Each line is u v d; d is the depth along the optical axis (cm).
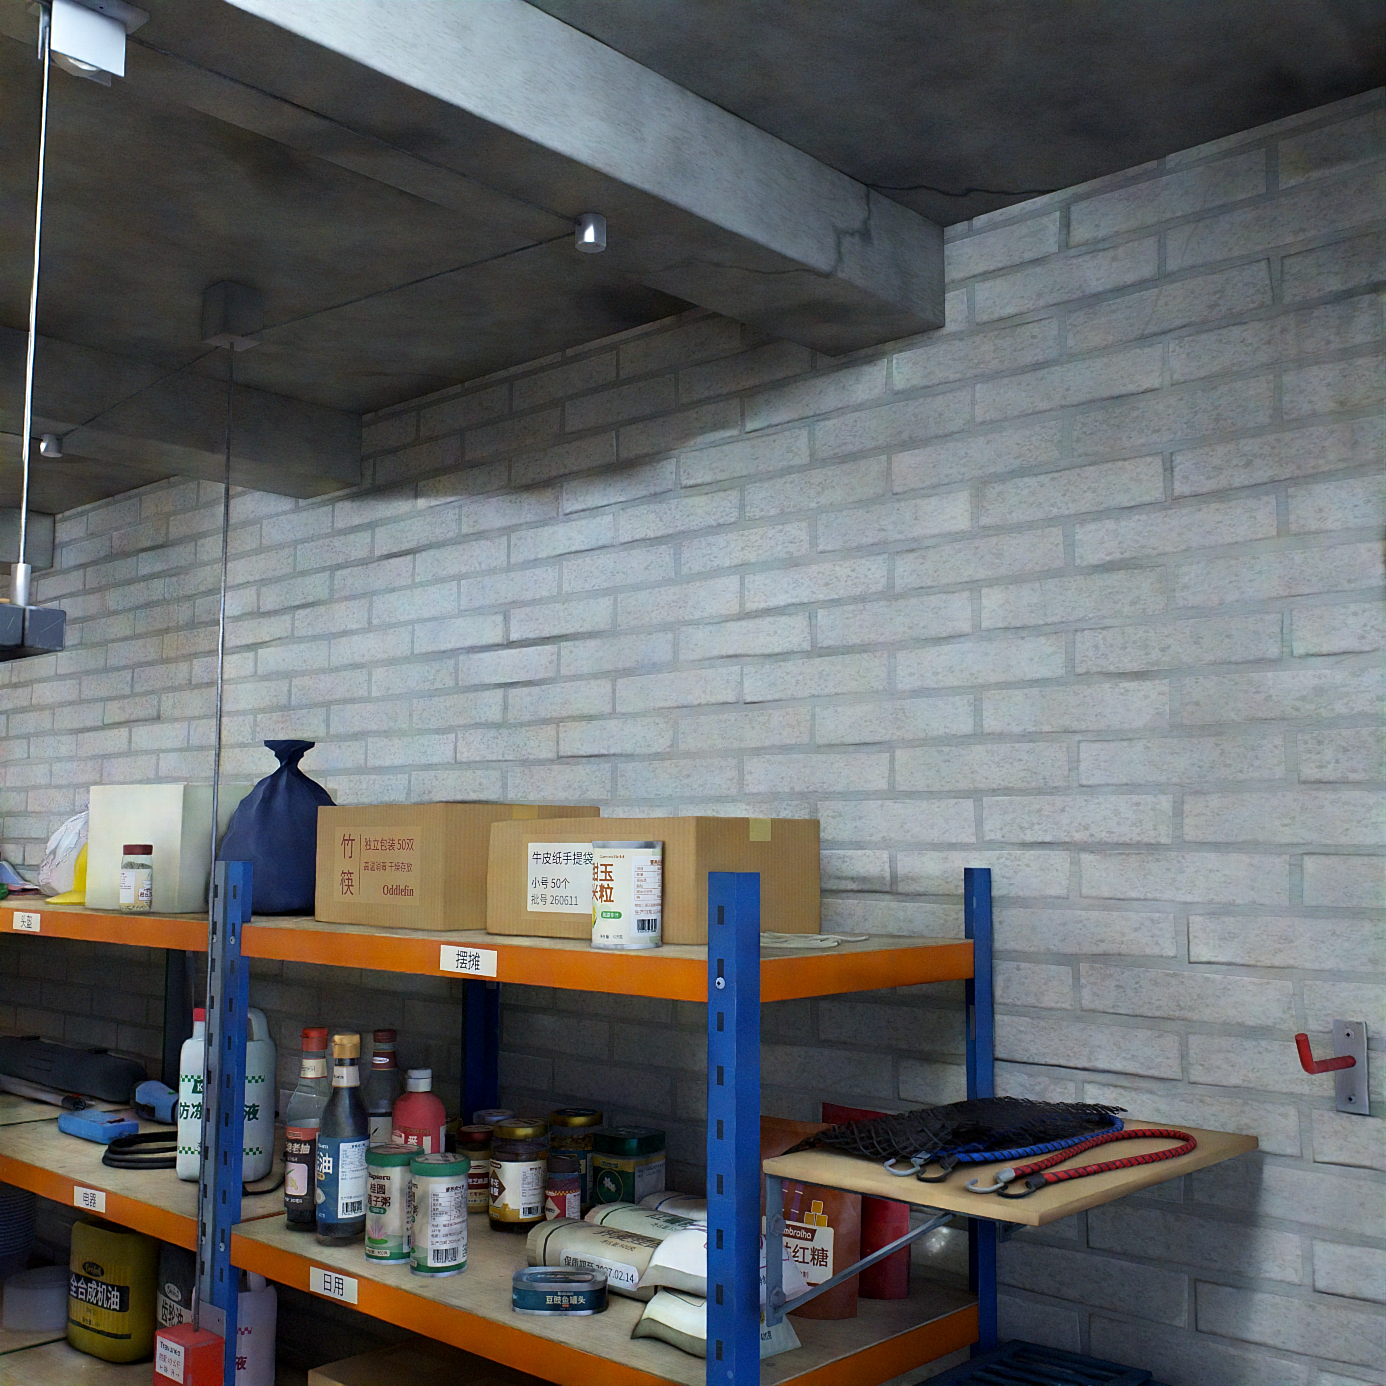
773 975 146.0
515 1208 196.3
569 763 228.5
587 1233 176.1
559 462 234.9
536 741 233.5
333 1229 190.4
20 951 352.5
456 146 138.9
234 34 119.8
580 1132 220.6
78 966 331.5
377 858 197.4
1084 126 161.9
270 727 286.0
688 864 163.6
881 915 187.3
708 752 209.3
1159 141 165.3
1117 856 166.3
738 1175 140.1
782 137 164.7
